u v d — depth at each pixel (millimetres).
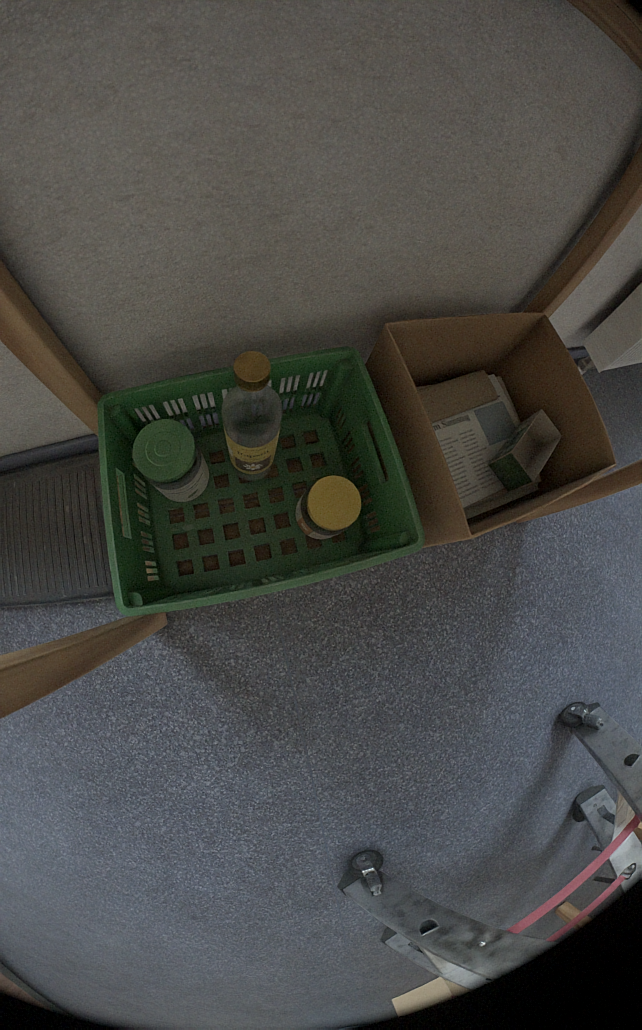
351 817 414
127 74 147
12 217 231
